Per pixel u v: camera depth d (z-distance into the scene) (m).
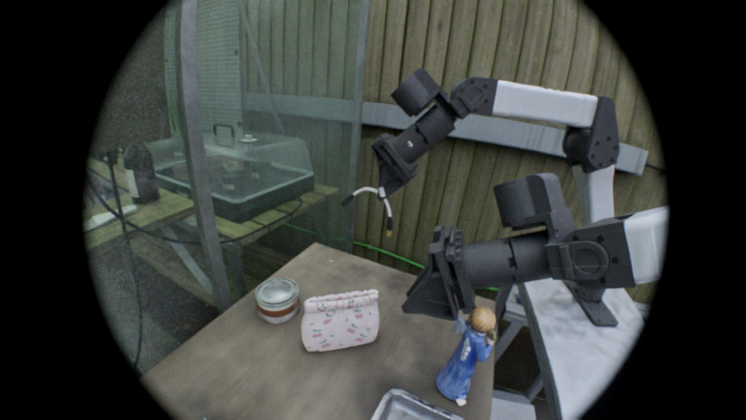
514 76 1.001
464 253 0.306
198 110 0.398
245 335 0.430
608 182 0.427
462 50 1.046
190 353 0.378
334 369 0.393
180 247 0.548
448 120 0.422
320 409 0.333
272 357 0.399
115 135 0.304
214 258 0.500
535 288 0.586
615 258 0.191
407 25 1.100
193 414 0.290
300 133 1.522
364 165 1.421
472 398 0.363
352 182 1.045
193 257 1.215
